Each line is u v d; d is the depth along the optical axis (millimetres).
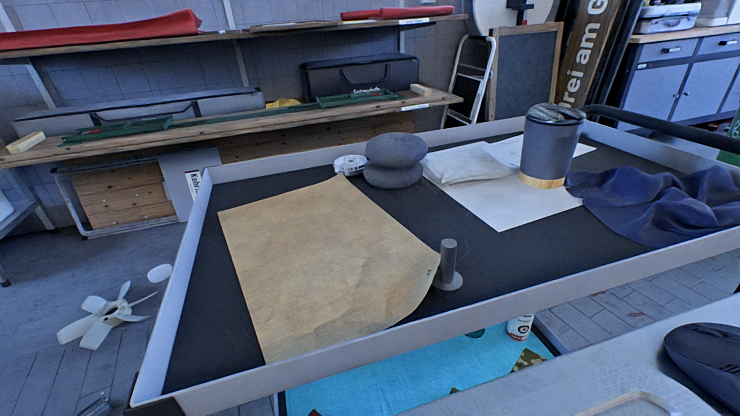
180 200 2069
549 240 444
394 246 451
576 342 1225
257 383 277
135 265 1777
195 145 2104
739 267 1495
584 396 177
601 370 189
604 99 2274
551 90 2304
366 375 952
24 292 1647
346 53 2170
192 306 381
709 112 2579
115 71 1868
